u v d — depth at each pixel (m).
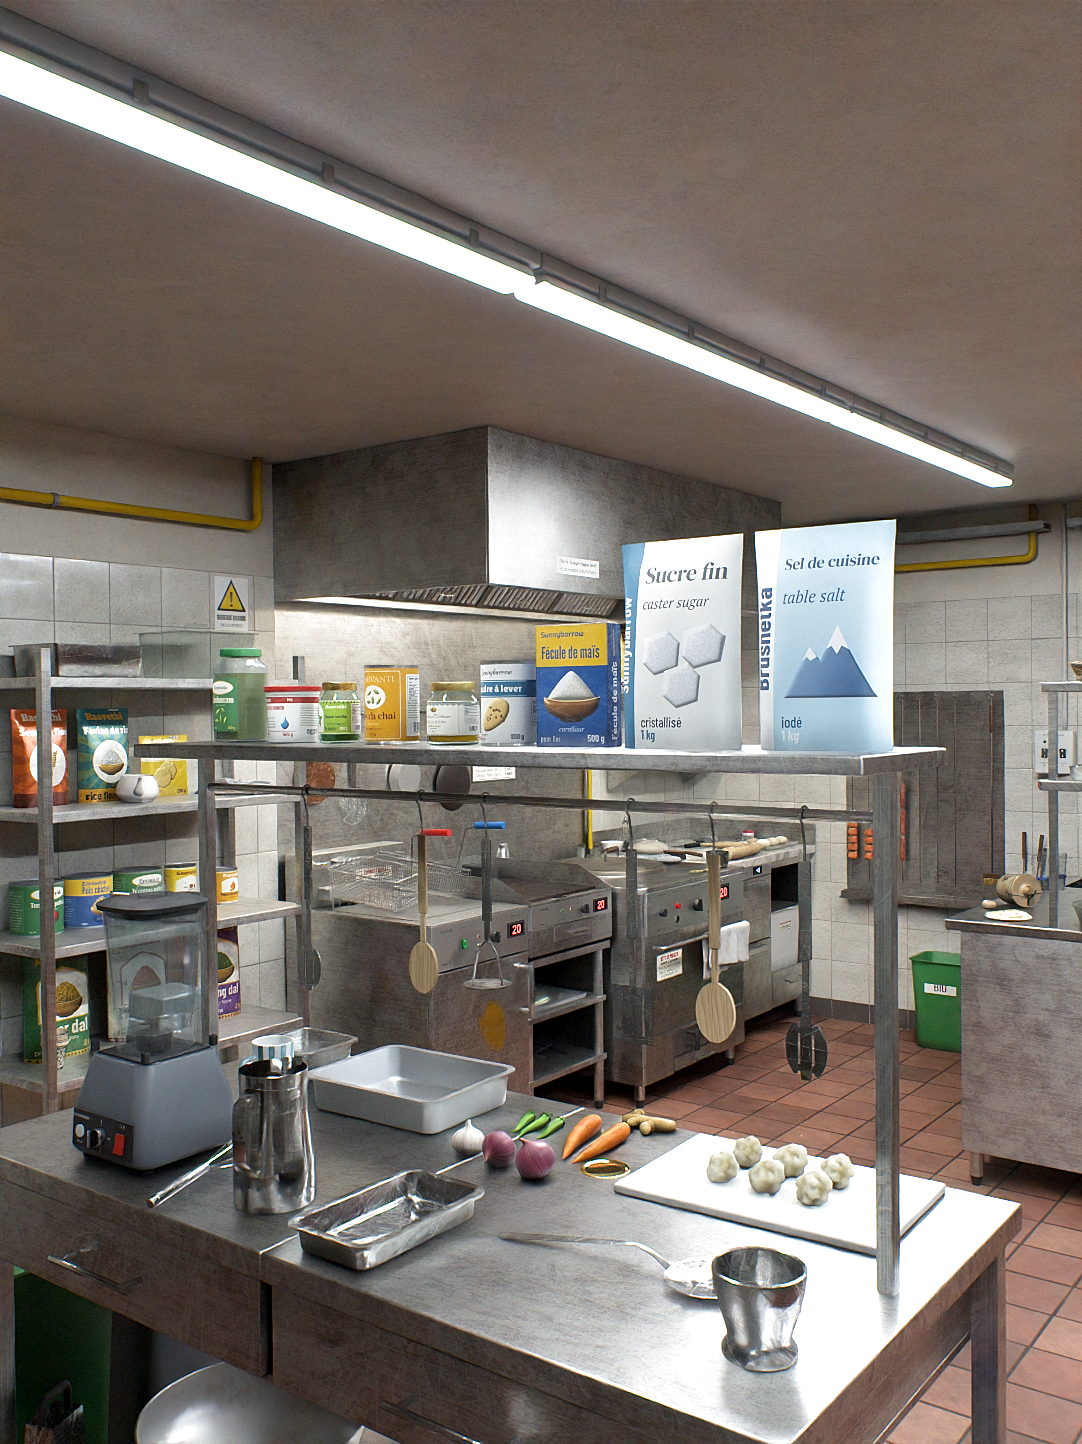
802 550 1.666
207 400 3.768
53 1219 2.084
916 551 6.361
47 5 1.644
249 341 3.165
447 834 4.450
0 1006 3.911
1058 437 4.442
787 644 1.651
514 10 1.668
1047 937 4.181
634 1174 2.003
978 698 6.178
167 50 1.760
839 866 6.634
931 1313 1.611
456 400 3.803
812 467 4.960
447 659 5.550
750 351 3.258
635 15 1.684
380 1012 4.508
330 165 2.096
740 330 3.118
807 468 4.980
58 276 2.674
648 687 1.772
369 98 1.906
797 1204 1.876
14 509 3.948
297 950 4.350
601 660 1.858
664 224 2.421
